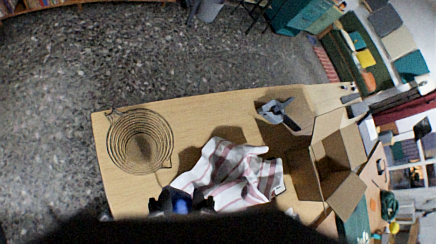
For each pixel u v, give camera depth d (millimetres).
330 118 456
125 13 1262
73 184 792
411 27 1721
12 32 756
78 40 1021
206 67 1443
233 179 344
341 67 2629
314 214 503
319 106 730
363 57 2552
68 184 778
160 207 169
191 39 1472
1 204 522
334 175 545
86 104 952
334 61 2721
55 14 967
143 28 1295
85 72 997
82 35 1044
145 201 320
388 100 2505
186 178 356
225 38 1665
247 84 1586
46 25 915
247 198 331
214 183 362
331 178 532
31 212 615
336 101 839
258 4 1832
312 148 576
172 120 397
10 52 736
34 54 836
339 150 550
